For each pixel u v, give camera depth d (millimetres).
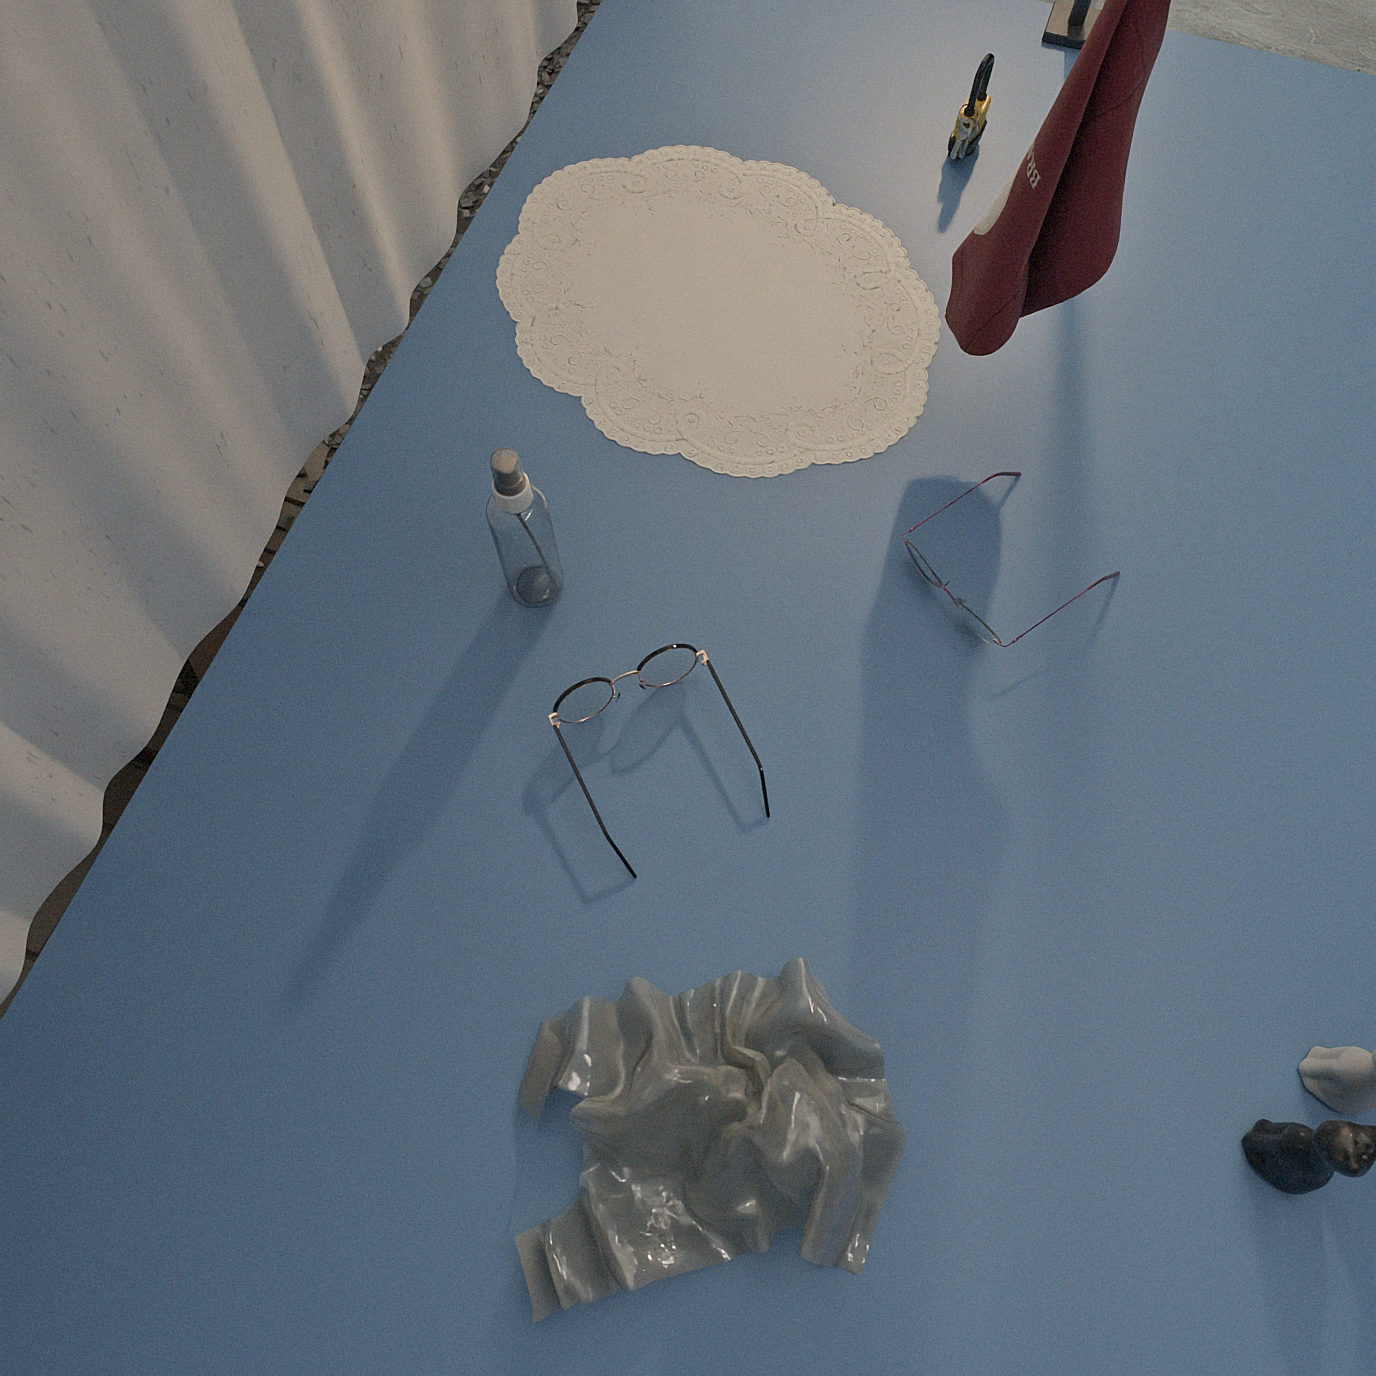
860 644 948
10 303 642
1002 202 830
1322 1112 797
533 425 1041
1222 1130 792
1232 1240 763
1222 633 953
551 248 1130
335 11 852
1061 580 974
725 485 1014
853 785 897
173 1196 774
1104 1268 756
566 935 848
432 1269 756
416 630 954
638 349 1078
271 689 931
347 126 896
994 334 884
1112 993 830
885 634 952
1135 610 962
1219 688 932
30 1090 802
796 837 879
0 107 599
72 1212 770
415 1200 773
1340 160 1182
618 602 965
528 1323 743
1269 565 980
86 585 791
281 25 788
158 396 792
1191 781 898
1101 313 1097
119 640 844
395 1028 820
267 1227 766
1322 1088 790
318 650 946
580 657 943
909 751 909
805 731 916
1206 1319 744
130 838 879
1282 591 969
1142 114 1211
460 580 974
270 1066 809
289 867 869
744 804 890
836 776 900
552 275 1116
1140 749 909
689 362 1071
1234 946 844
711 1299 749
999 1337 740
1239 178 1172
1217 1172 781
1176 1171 781
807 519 999
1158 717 921
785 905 857
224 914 854
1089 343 1081
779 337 1084
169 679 924
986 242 852
